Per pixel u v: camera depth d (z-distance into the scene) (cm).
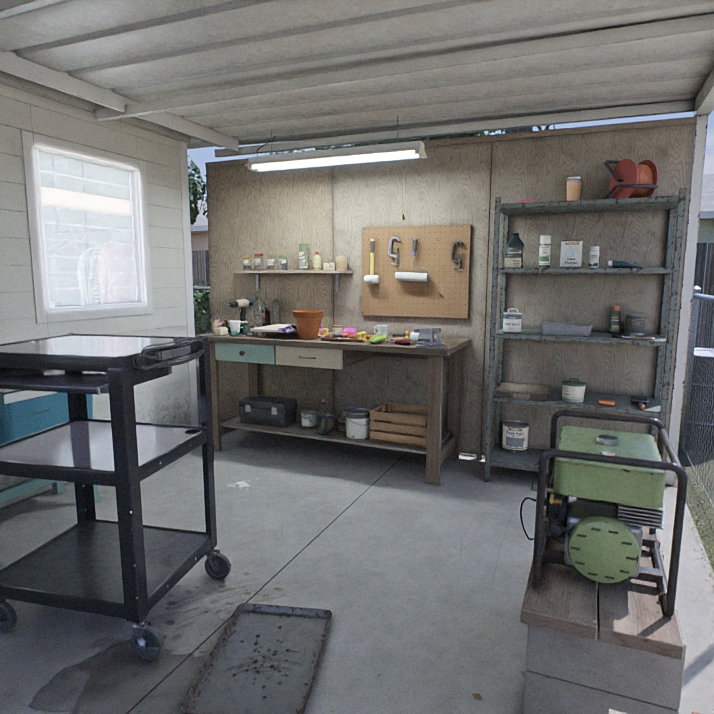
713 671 182.4
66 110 331.8
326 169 409.6
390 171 390.5
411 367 404.7
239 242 448.4
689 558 256.4
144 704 168.1
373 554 260.2
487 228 369.6
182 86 311.8
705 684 176.5
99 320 364.9
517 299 368.3
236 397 471.1
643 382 344.9
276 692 173.1
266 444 429.4
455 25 229.9
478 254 374.3
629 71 277.6
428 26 231.3
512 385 360.6
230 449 416.8
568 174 345.5
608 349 350.3
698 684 176.6
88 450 202.0
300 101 341.2
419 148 325.7
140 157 387.8
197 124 393.1
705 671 182.4
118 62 281.3
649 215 331.0
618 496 148.3
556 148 346.1
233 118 376.4
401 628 205.4
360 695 172.3
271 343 374.5
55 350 189.1
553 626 144.1
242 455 403.0
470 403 390.8
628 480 146.8
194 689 172.7
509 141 356.5
